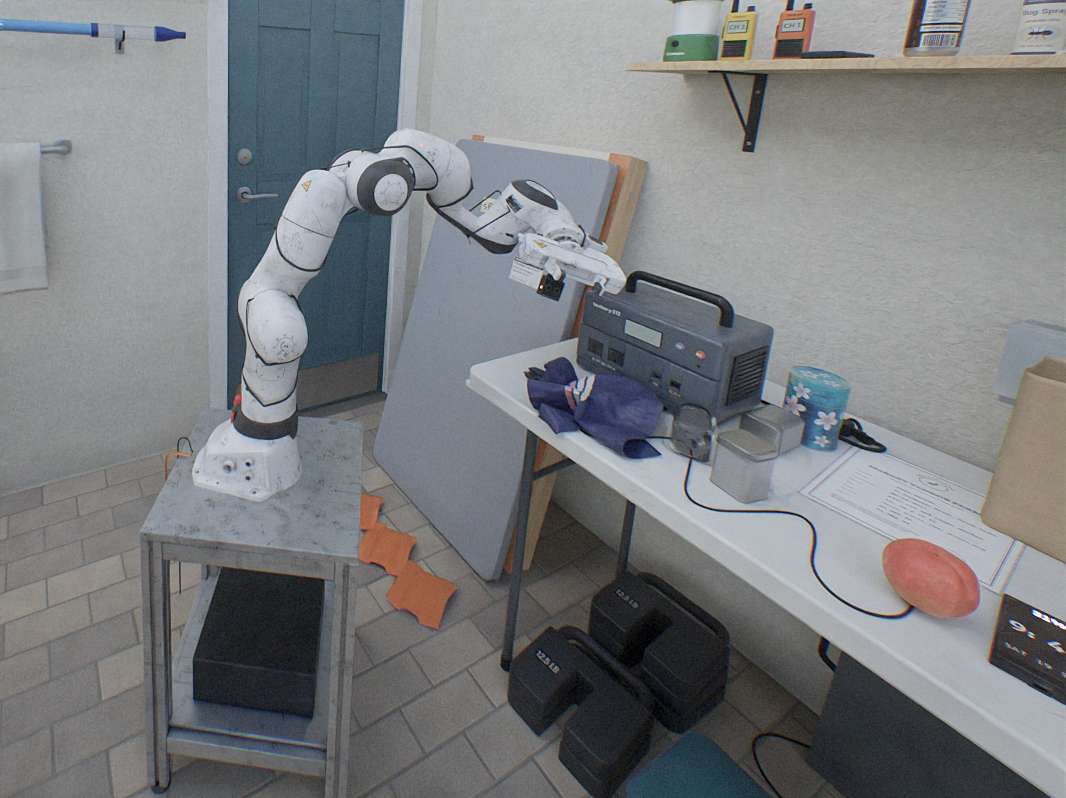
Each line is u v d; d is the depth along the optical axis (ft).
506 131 6.561
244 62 6.457
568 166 5.199
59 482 6.304
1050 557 2.612
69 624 4.677
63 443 6.272
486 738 3.950
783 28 3.805
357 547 3.170
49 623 4.680
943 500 2.956
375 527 5.743
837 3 3.838
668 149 4.910
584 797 3.637
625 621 4.367
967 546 2.654
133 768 3.715
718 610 4.757
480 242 4.121
